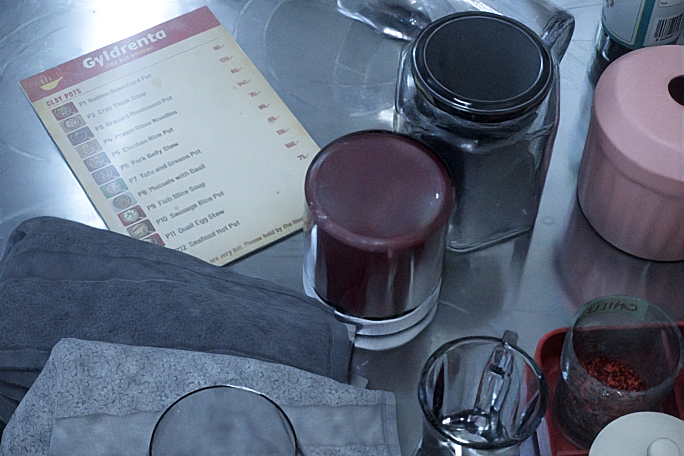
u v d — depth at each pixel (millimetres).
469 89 774
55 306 739
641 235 833
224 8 977
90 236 772
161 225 854
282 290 789
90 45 951
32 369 720
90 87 923
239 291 772
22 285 741
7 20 965
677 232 825
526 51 794
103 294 746
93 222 858
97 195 867
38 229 764
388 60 951
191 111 912
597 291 838
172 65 937
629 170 795
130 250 770
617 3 911
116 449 683
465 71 782
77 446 681
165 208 862
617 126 795
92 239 771
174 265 770
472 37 799
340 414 722
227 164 885
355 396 729
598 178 832
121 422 681
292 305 779
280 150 894
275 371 709
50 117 905
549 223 869
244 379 700
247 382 700
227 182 876
